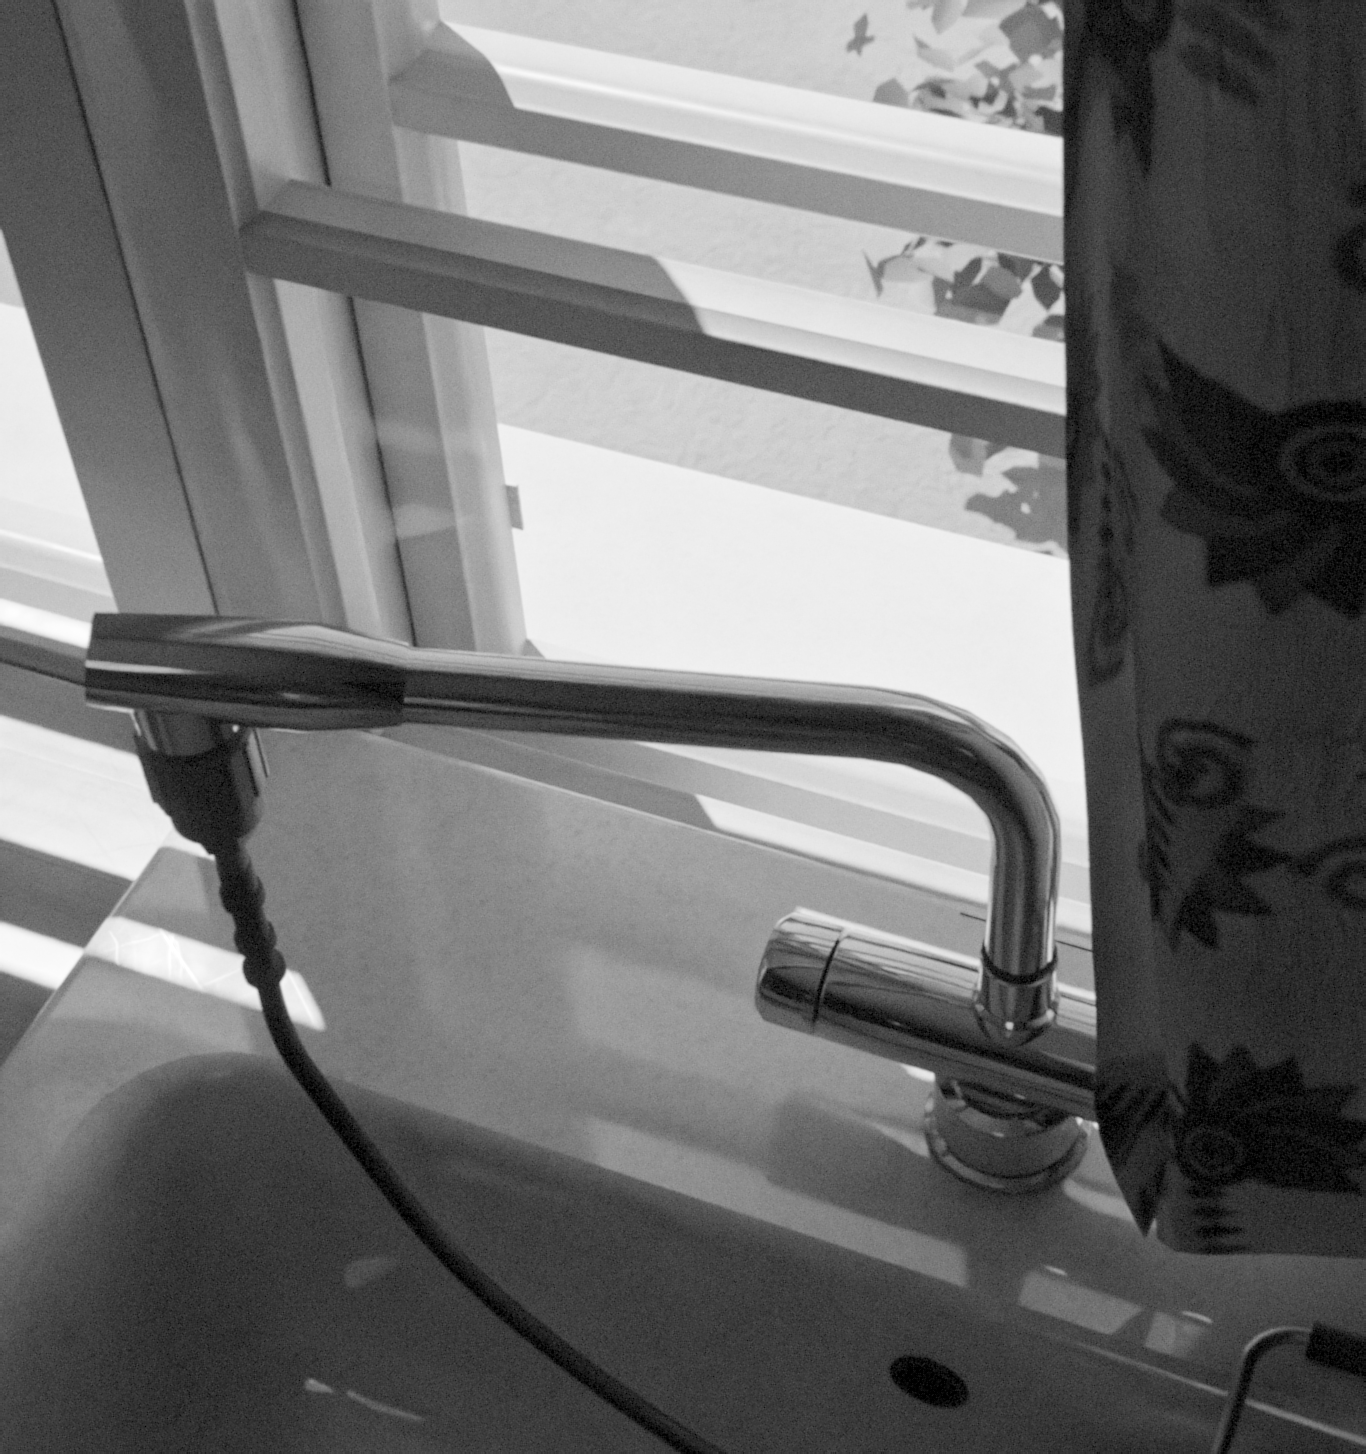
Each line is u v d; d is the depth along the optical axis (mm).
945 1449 794
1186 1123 676
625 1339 828
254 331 782
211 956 841
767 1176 773
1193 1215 694
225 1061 813
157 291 787
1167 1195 697
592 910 846
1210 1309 735
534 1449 892
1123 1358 727
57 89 741
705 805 896
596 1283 810
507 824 874
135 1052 816
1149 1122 710
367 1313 889
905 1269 749
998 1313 739
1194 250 514
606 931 840
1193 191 505
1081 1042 725
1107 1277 743
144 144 743
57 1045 819
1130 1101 703
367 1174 821
